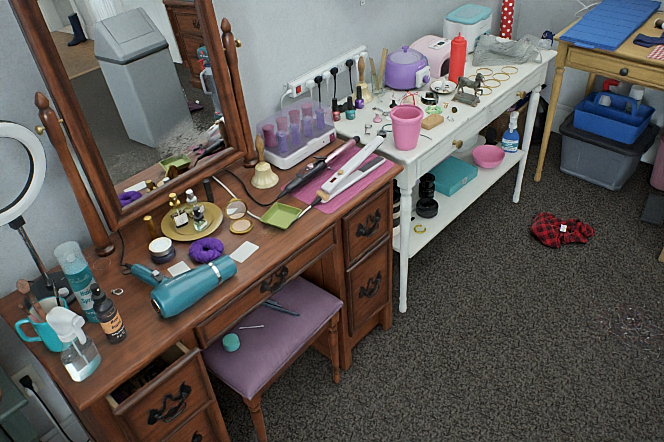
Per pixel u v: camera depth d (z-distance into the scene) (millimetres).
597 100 2707
